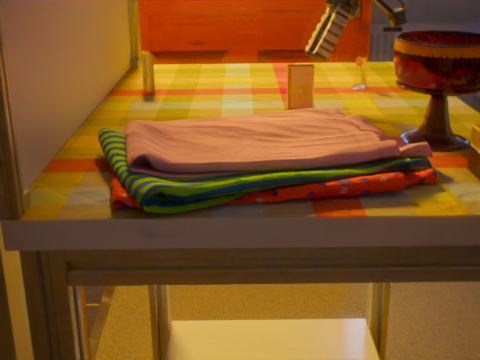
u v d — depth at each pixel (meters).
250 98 1.109
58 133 0.835
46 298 0.680
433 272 0.661
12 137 0.613
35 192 0.698
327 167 0.713
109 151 0.753
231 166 0.690
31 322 0.678
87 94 0.996
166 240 0.636
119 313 2.108
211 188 0.633
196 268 0.662
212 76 1.295
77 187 0.711
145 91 1.166
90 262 0.666
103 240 0.636
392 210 0.642
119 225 0.630
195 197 0.629
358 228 0.633
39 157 0.754
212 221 0.630
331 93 1.140
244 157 0.732
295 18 2.062
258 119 0.883
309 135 0.824
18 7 0.688
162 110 1.035
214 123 0.857
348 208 0.648
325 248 0.651
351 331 1.581
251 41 2.085
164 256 0.653
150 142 0.764
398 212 0.637
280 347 1.522
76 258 0.653
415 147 0.739
